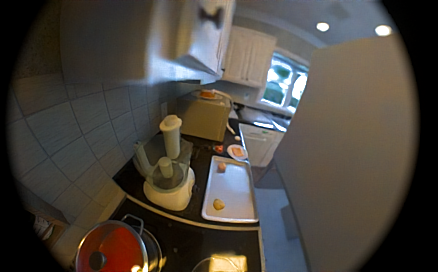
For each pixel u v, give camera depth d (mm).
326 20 452
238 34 991
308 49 1063
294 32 988
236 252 170
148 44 51
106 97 202
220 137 723
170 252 149
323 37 753
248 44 1036
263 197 929
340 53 198
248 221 263
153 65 64
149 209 260
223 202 338
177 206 257
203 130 714
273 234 532
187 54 83
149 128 469
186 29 70
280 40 1128
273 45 982
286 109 1705
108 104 214
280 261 292
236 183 444
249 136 1311
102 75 64
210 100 687
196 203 330
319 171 293
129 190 292
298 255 286
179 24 63
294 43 1089
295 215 319
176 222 244
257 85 1269
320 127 348
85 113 143
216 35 189
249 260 142
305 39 991
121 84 247
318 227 164
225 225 263
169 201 249
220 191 396
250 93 1629
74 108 110
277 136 1253
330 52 254
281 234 515
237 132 938
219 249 180
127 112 306
